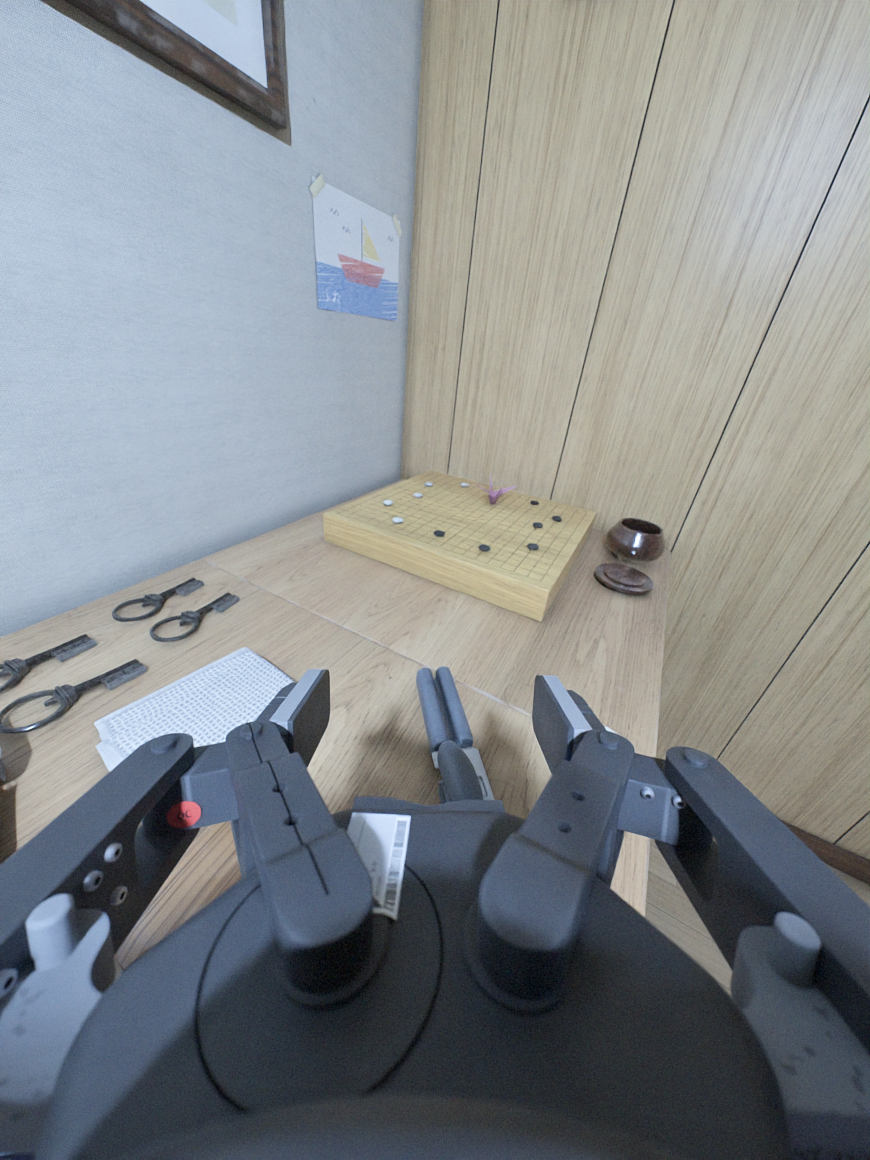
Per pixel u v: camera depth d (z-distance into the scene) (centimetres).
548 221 84.8
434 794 39.5
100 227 49.9
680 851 9.3
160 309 58.0
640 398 89.2
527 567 69.4
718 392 82.3
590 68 73.1
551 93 76.9
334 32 67.3
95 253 50.2
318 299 80.7
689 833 9.3
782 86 63.7
